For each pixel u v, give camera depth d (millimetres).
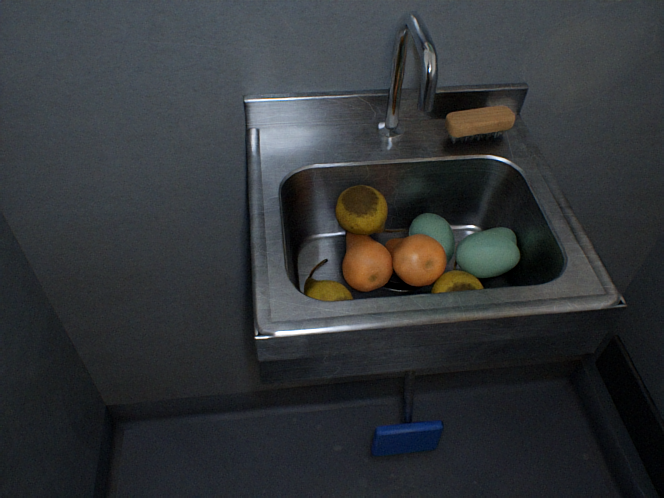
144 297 1091
